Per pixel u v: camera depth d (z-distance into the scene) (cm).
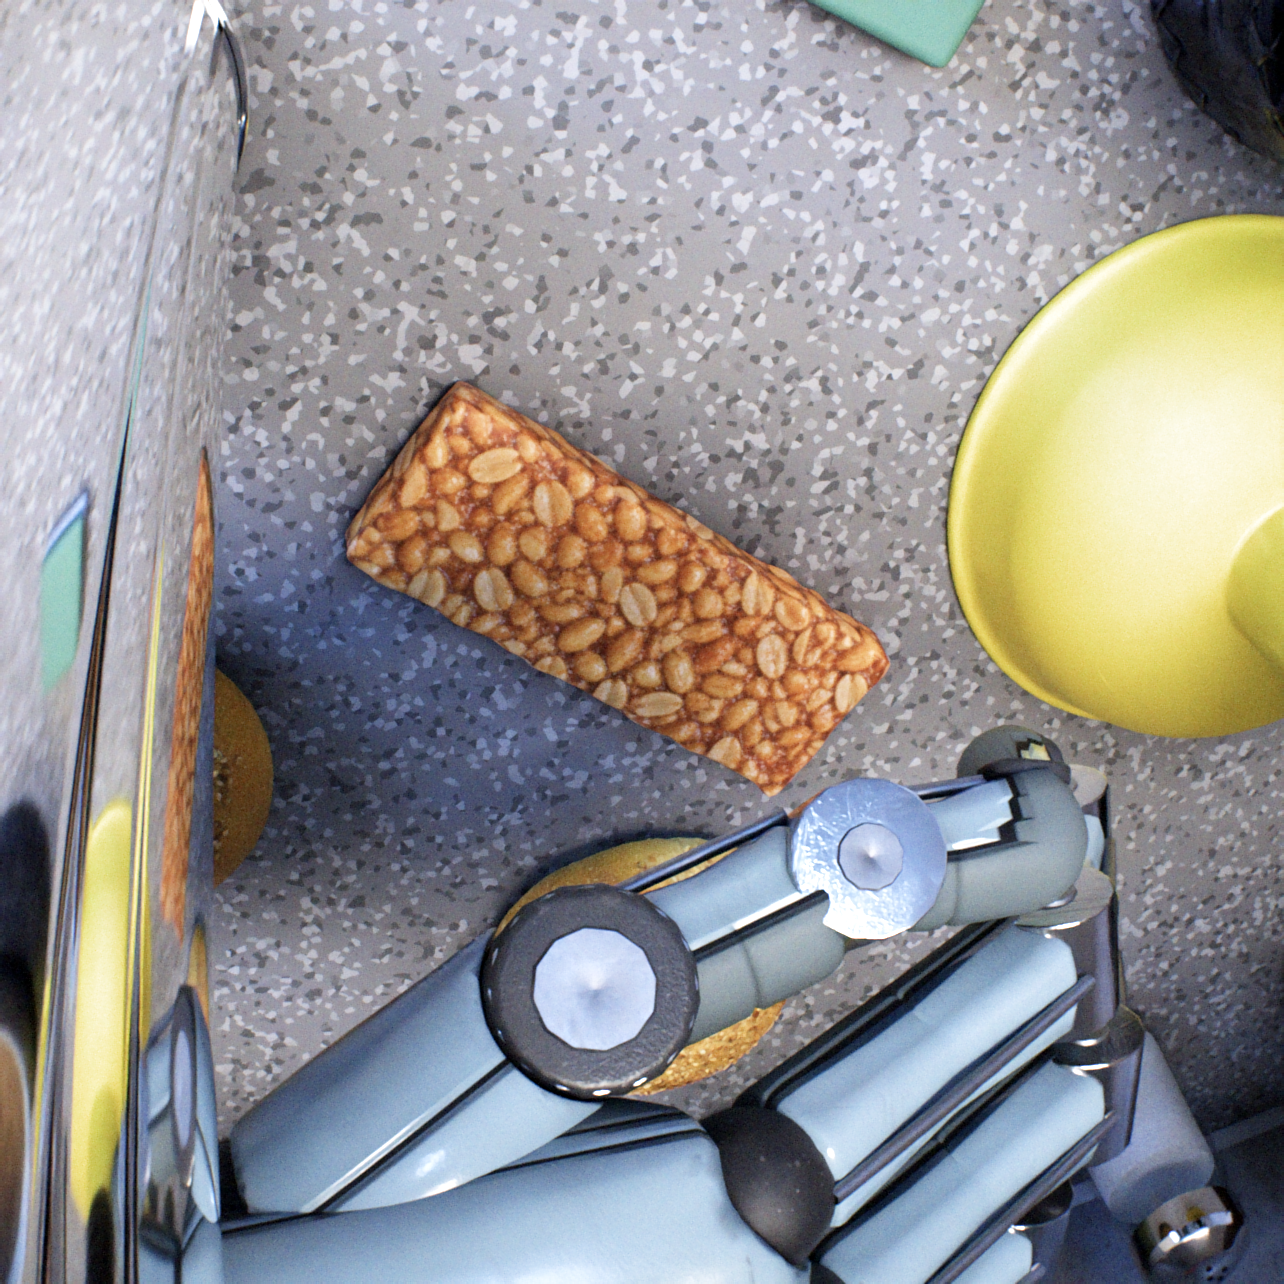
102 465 13.3
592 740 41.5
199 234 20.4
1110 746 44.7
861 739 43.0
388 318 35.1
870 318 37.1
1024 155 35.7
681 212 35.1
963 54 34.3
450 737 40.7
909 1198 20.8
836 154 35.0
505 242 34.7
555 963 18.9
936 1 32.1
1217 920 49.1
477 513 36.2
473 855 42.6
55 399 13.3
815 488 39.0
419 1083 18.1
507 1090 18.2
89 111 19.3
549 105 33.4
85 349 14.4
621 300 35.9
